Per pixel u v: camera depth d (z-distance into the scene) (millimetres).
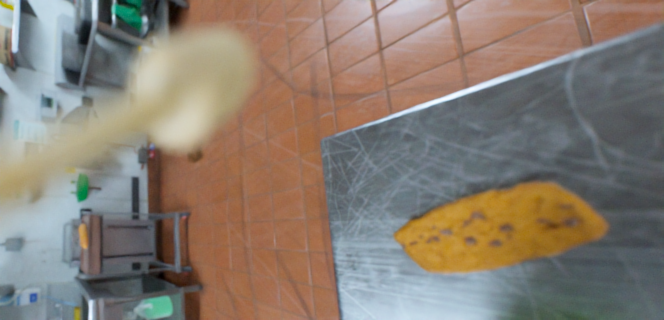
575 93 126
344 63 935
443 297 165
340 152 225
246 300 1343
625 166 114
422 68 738
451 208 155
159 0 2046
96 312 1275
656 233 108
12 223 1816
